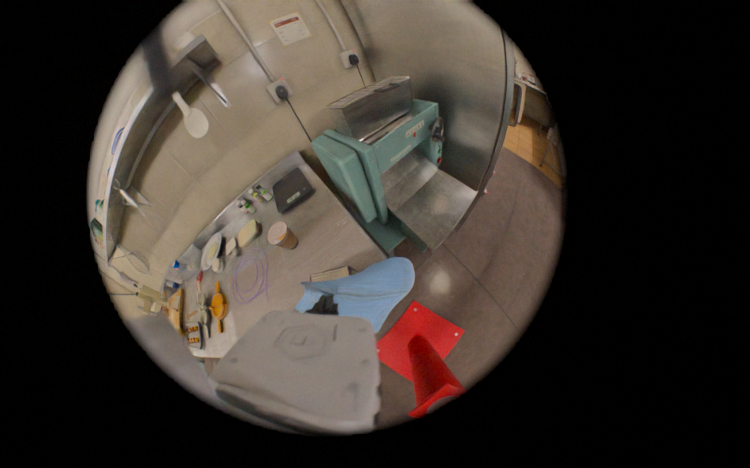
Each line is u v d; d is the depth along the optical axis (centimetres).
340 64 53.1
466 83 24.2
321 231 41.1
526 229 40.3
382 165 37.2
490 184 83.6
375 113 37.7
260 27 29.1
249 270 42.3
